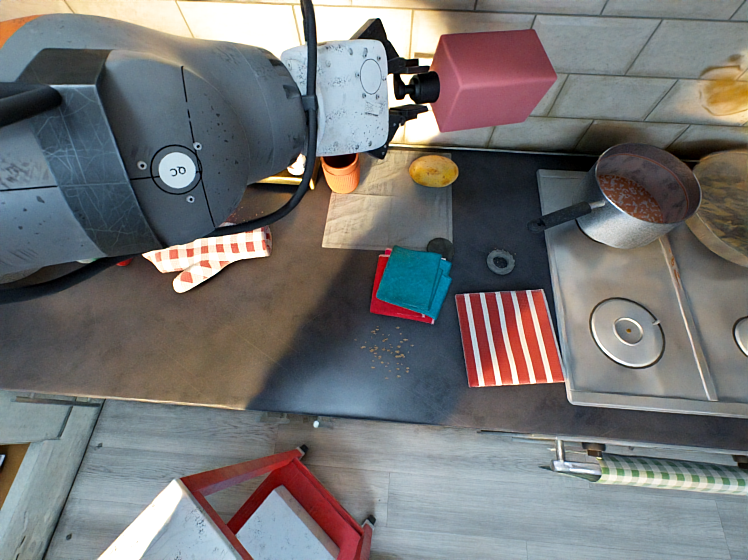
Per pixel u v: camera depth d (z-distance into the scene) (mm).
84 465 1357
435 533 1261
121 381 615
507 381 600
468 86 378
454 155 828
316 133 287
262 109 244
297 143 284
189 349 638
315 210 764
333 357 631
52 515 1259
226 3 583
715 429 578
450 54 386
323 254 719
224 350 637
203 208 202
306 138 321
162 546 505
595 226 656
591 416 587
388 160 821
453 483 1326
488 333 638
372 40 326
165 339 646
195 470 1348
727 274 691
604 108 707
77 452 1341
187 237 208
